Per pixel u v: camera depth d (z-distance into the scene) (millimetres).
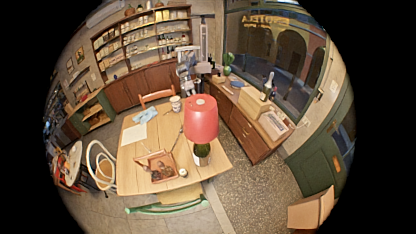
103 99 1475
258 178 1042
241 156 1287
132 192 371
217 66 1966
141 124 695
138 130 666
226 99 1361
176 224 707
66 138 993
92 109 1386
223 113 1594
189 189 656
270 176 1025
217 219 754
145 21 910
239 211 790
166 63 1696
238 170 1156
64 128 824
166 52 1789
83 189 607
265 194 871
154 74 1754
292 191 765
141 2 529
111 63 1204
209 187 1037
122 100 1804
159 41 1384
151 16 957
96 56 859
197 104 228
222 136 1531
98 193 725
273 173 1044
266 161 1186
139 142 596
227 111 1439
